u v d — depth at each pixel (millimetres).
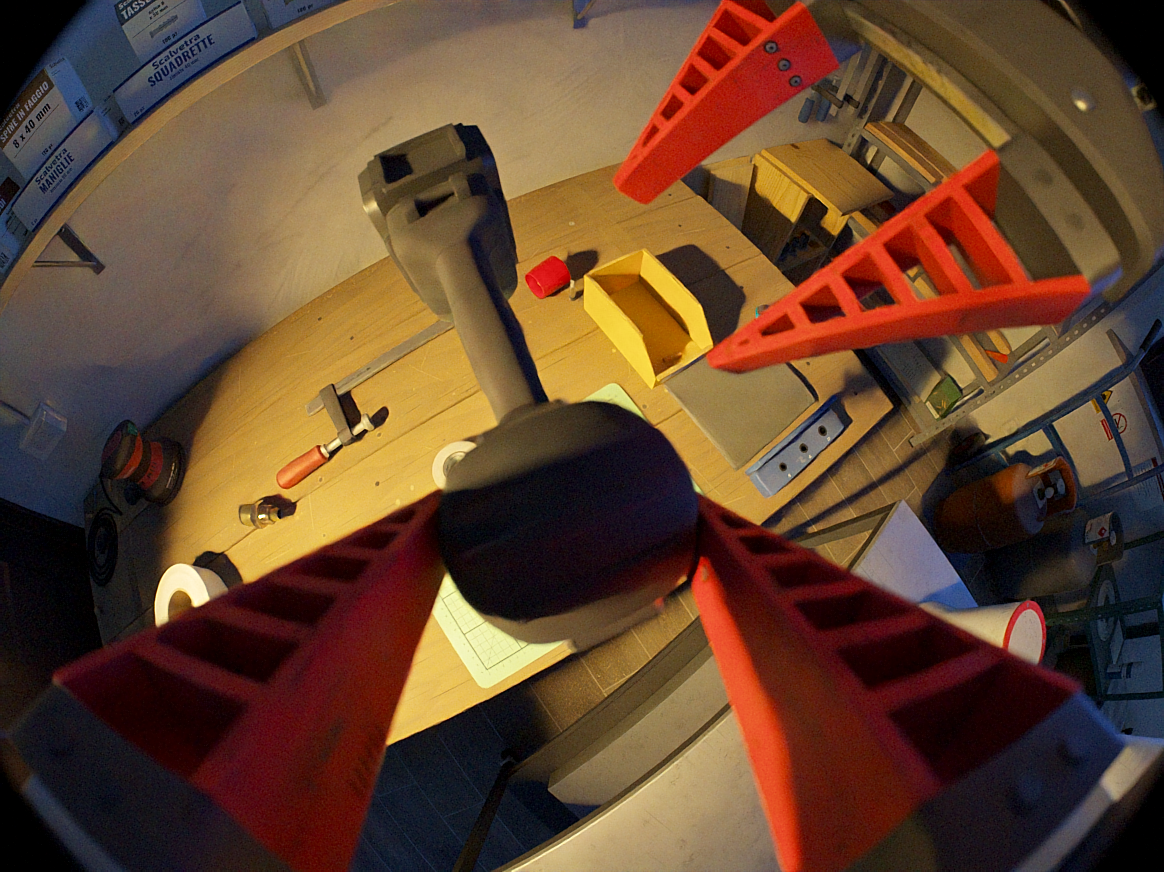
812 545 838
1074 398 813
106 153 152
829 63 82
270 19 190
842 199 891
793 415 567
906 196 1143
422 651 463
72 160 125
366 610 53
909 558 524
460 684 451
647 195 133
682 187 742
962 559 1255
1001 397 1159
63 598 425
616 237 684
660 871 374
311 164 460
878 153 1130
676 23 518
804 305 88
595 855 387
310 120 399
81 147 125
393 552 67
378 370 580
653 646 1193
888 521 546
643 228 694
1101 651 598
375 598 56
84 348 357
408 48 386
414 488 532
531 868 376
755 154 969
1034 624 284
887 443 1427
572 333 613
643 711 884
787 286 659
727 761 436
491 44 442
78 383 380
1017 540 902
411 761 1038
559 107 613
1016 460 1173
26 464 328
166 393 570
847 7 60
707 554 85
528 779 866
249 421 564
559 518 78
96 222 253
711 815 407
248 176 404
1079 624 899
